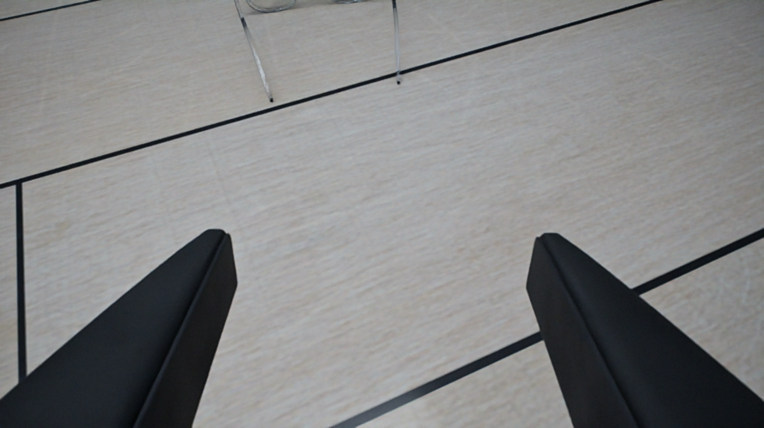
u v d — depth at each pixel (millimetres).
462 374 271
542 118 403
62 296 306
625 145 382
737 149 377
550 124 399
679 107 409
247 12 518
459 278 309
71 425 73
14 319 297
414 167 371
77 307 301
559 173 364
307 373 273
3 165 380
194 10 522
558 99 418
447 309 296
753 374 268
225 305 116
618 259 316
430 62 455
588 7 511
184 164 377
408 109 414
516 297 300
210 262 110
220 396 266
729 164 367
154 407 79
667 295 299
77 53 475
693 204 343
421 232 333
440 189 357
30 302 304
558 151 379
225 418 258
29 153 388
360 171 369
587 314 97
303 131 399
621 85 429
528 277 125
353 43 477
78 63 465
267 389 268
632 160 371
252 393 266
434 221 338
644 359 85
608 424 82
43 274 317
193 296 101
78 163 380
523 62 453
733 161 369
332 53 467
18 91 439
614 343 89
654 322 93
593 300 99
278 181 364
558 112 408
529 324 289
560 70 444
